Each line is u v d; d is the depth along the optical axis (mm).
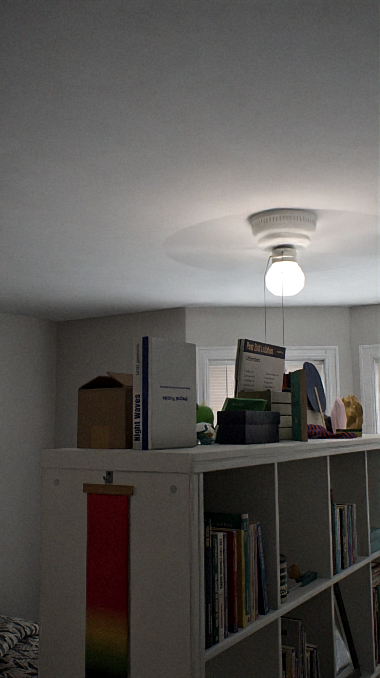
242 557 1411
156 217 2691
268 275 2672
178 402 1455
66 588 1377
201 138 1944
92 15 1353
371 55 1510
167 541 1260
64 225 2790
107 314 5094
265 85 1641
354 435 2124
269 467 1569
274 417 1802
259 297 4446
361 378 4708
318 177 2264
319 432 2139
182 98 1703
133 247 3149
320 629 1818
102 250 3200
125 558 1297
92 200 2479
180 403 1461
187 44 1460
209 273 3715
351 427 2631
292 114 1797
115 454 1342
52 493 1425
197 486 1257
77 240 3021
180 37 1433
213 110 1770
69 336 5338
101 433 1470
